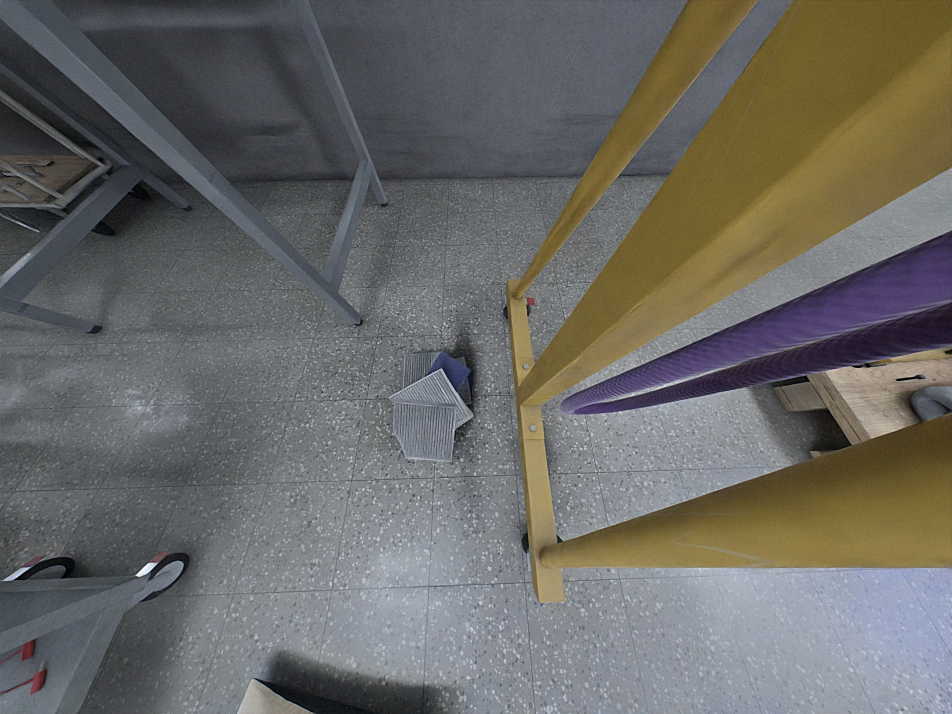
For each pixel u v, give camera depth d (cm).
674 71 13.1
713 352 8.7
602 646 55.2
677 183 11.1
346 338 90.3
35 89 79.7
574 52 92.0
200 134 112.7
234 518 65.8
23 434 75.3
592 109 108.2
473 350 88.1
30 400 80.0
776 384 82.5
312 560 61.9
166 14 81.3
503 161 127.5
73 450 73.3
